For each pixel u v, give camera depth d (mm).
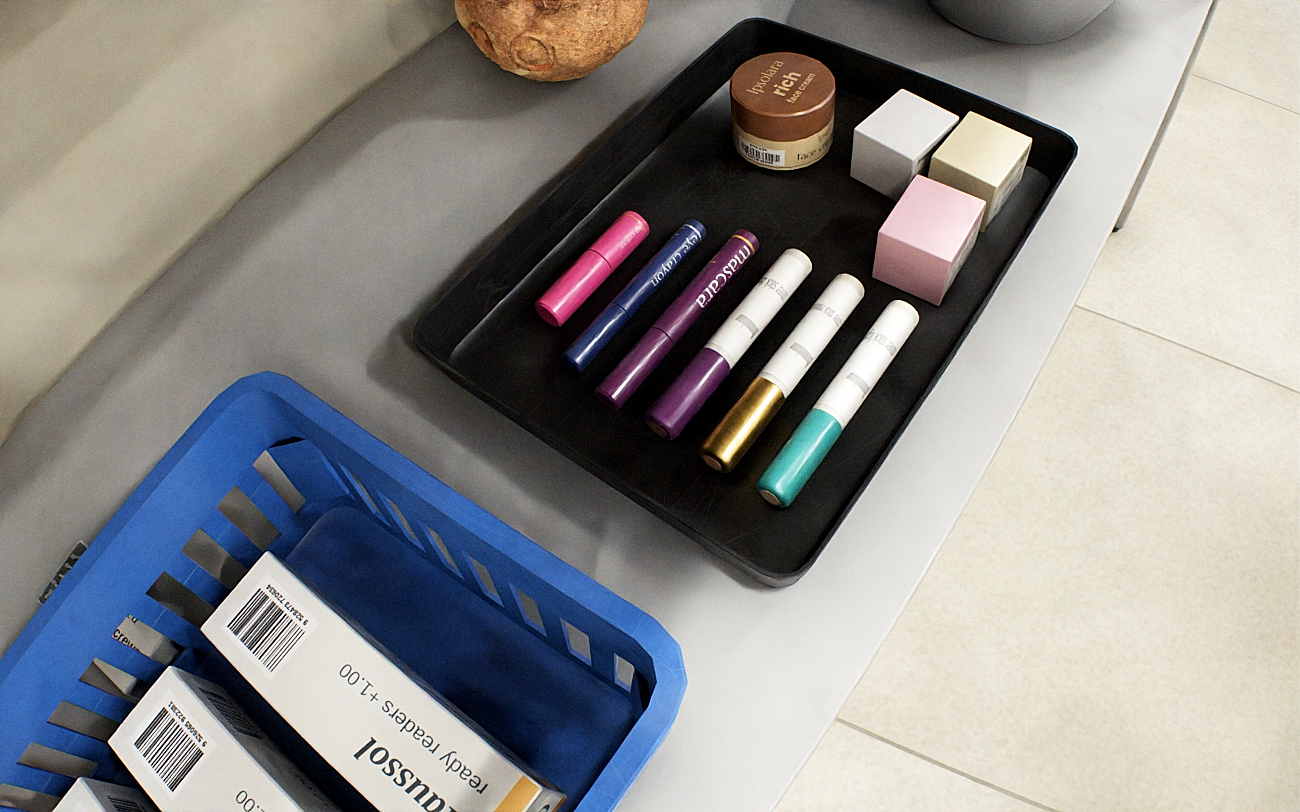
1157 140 674
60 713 346
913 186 401
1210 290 746
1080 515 650
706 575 354
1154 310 742
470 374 417
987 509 663
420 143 519
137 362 455
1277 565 601
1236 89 892
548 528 373
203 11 448
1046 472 673
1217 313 732
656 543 364
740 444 363
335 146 530
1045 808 539
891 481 366
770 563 350
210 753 288
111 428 432
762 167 469
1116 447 676
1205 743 542
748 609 344
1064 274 413
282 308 460
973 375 388
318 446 336
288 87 531
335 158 524
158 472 304
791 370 378
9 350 442
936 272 386
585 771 314
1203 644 580
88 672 356
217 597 345
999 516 659
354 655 304
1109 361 719
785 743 314
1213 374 699
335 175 515
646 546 363
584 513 375
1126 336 731
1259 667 563
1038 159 439
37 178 410
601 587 262
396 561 369
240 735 300
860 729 588
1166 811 522
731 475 373
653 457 382
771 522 359
